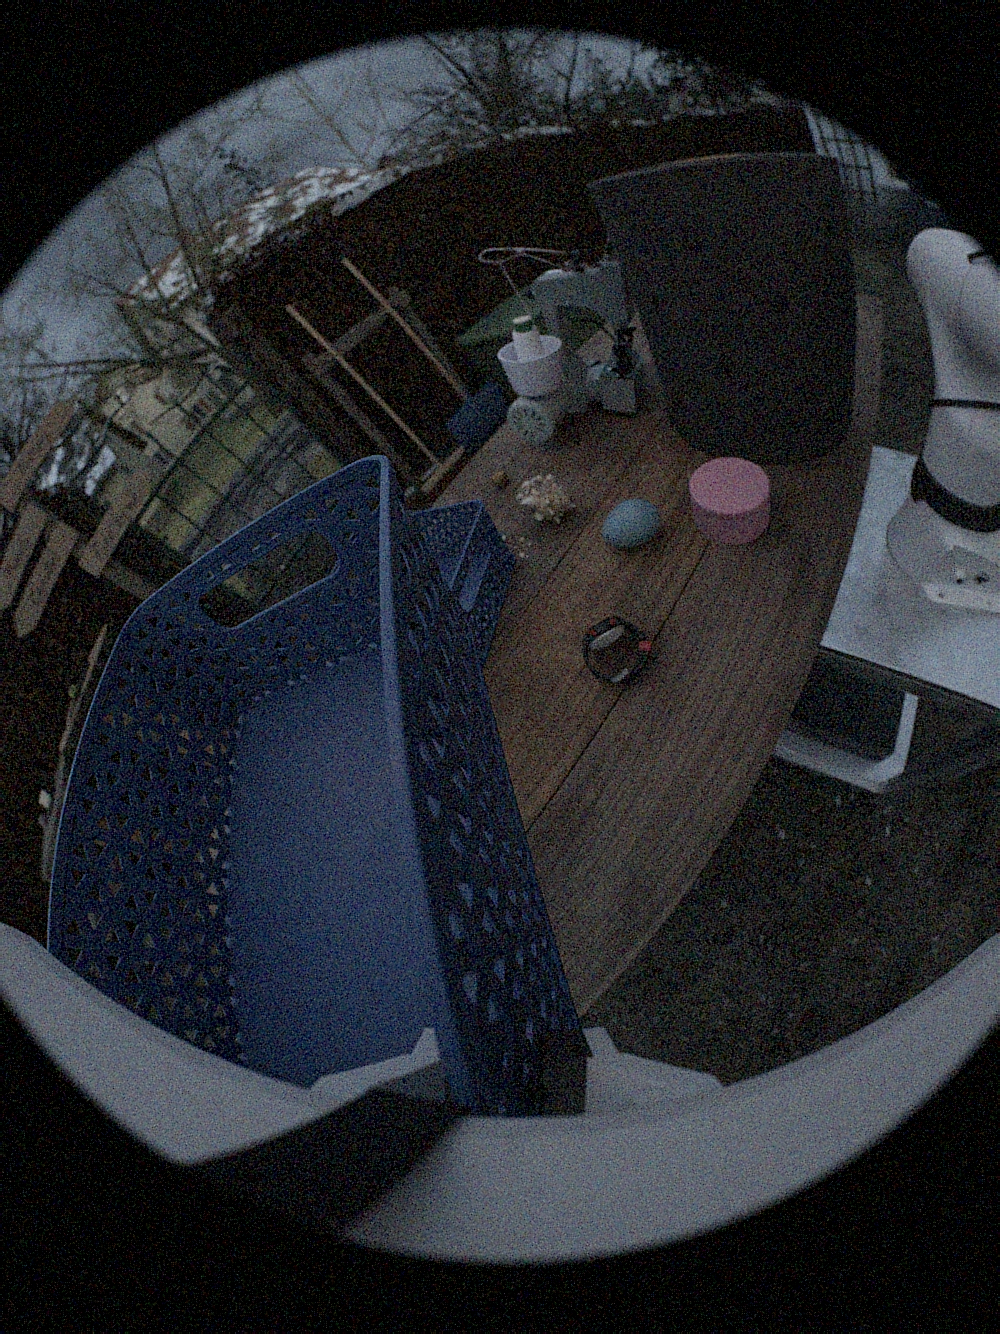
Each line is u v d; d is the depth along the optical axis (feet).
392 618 0.323
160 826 0.522
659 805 1.192
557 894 1.197
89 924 0.298
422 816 0.232
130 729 0.540
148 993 0.319
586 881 1.179
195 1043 0.327
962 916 1.496
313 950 0.496
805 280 0.779
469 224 6.088
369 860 0.570
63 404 2.692
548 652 1.646
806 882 2.455
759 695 1.189
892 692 2.124
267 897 0.568
